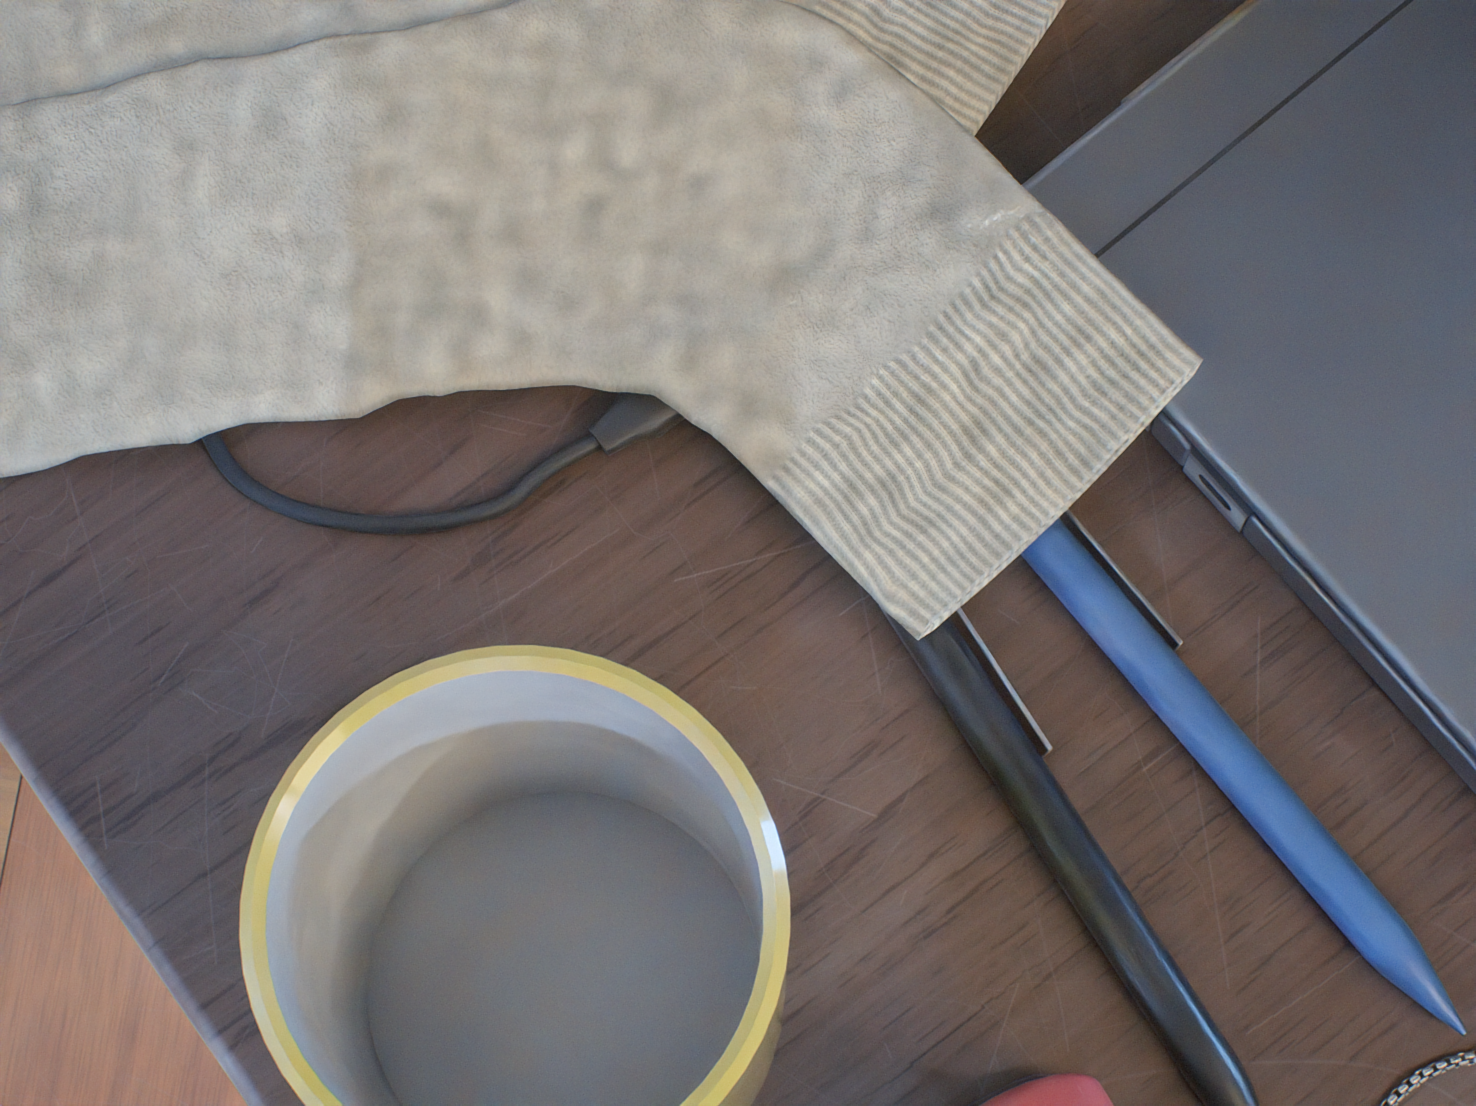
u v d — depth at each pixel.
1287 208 0.542
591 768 0.510
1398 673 0.525
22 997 1.281
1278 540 0.532
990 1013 0.524
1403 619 0.520
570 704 0.465
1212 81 0.549
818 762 0.538
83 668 0.546
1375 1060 0.520
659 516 0.551
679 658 0.543
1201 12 0.576
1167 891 0.529
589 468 0.554
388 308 0.552
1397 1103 0.517
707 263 0.555
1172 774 0.535
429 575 0.549
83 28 0.575
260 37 0.572
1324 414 0.531
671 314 0.551
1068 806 0.526
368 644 0.546
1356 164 0.544
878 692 0.541
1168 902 0.529
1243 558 0.546
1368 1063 0.520
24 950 1.287
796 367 0.543
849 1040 0.524
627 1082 0.517
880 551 0.533
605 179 0.561
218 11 0.575
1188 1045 0.513
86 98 0.565
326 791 0.453
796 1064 0.523
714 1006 0.520
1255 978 0.525
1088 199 0.543
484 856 0.528
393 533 0.549
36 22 0.575
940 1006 0.525
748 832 0.440
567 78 0.562
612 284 0.556
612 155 0.561
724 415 0.542
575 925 0.525
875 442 0.539
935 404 0.539
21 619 0.549
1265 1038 0.522
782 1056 0.523
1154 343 0.527
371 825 0.488
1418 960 0.516
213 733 0.542
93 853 0.537
